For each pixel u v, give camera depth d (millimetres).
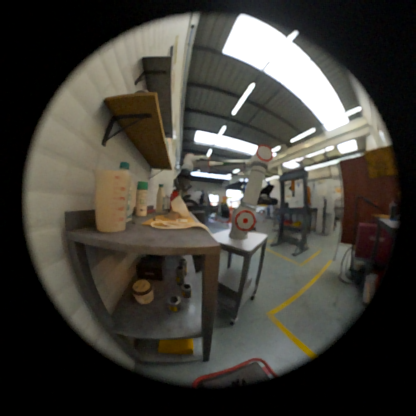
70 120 80
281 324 366
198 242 221
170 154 1975
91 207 231
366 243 375
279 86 1583
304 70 806
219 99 2490
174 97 1150
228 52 949
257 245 558
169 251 183
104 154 268
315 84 1004
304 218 1554
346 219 868
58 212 98
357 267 394
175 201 554
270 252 1746
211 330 195
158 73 291
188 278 526
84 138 152
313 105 1693
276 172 9022
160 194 772
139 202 491
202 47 840
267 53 775
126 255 454
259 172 557
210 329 194
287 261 1317
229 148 5709
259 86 1780
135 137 422
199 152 6303
